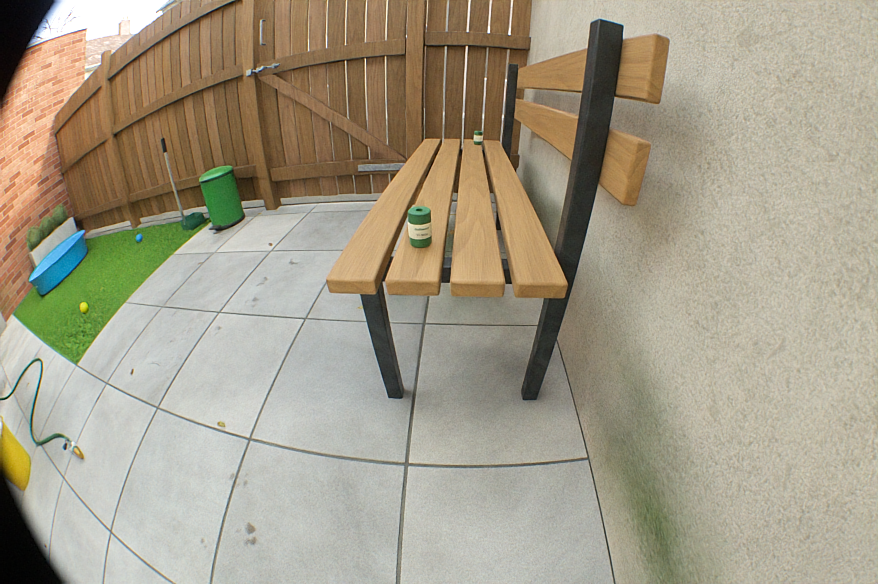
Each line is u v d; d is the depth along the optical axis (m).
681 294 0.381
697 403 0.324
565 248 0.501
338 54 1.234
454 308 1.060
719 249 0.303
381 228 0.556
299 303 1.021
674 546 0.284
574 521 0.514
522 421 0.723
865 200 0.104
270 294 1.047
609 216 0.613
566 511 0.534
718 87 0.258
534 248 0.524
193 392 0.639
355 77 1.353
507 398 0.778
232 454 0.534
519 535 0.492
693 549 0.246
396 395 0.744
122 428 0.439
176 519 0.335
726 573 0.174
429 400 0.758
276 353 0.822
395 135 1.584
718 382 0.292
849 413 0.111
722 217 0.295
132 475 0.352
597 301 0.675
